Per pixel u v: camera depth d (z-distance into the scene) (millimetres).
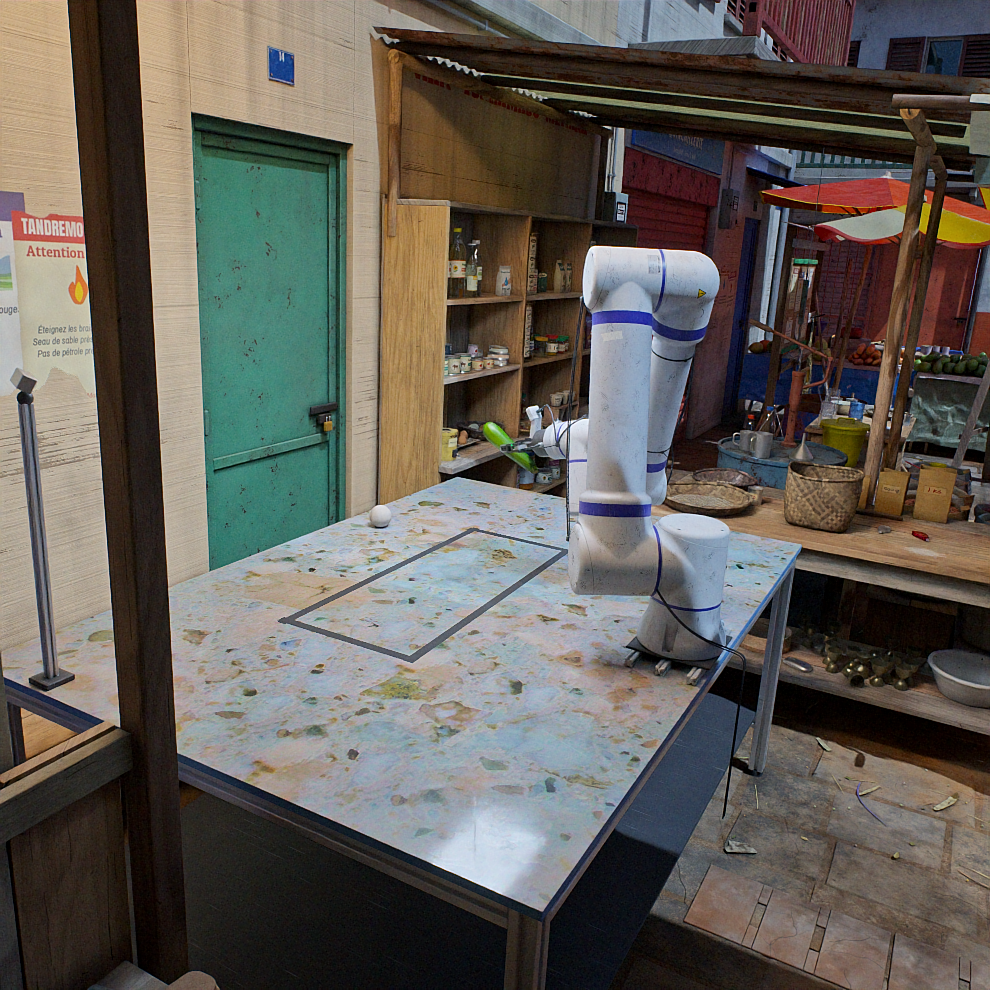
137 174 1100
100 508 2626
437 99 3783
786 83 2804
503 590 2307
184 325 2786
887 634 3692
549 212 4910
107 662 1817
